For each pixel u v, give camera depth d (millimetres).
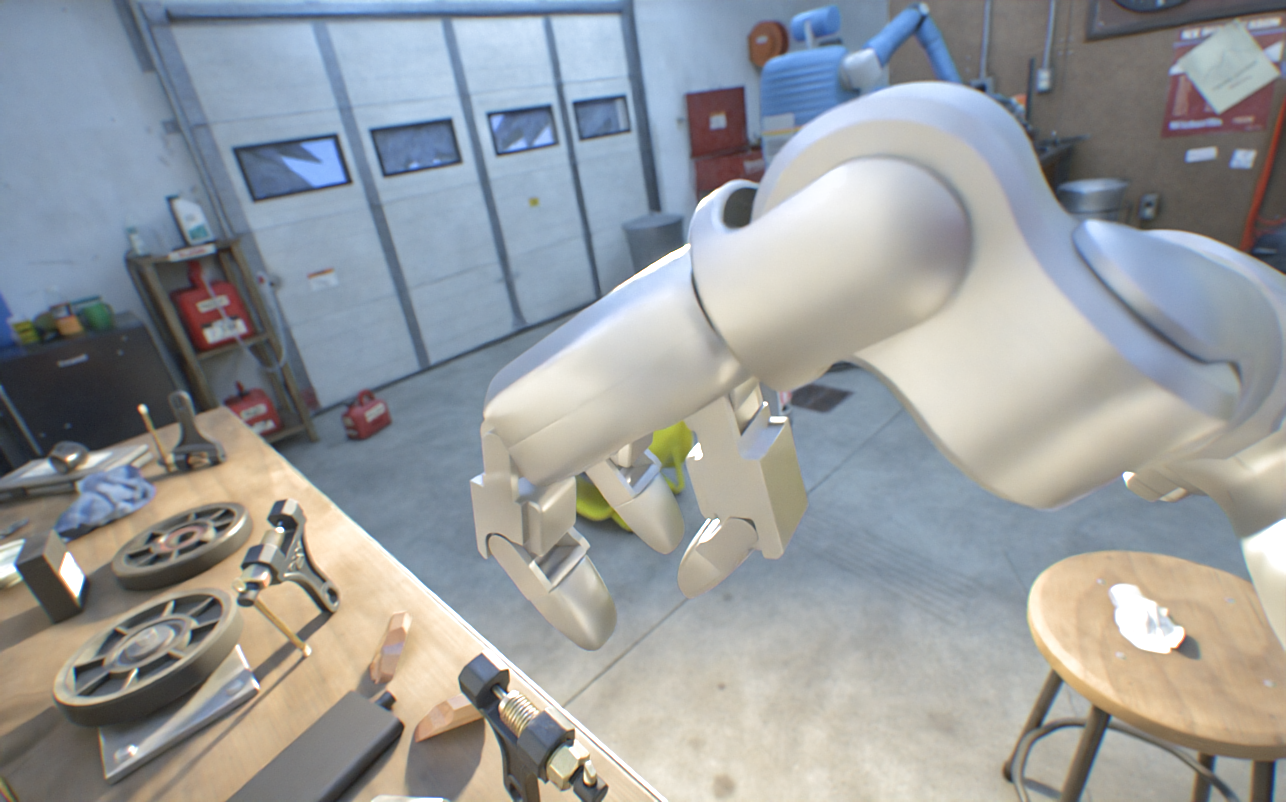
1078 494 131
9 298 2719
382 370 3897
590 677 1585
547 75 4301
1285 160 2695
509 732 313
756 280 135
